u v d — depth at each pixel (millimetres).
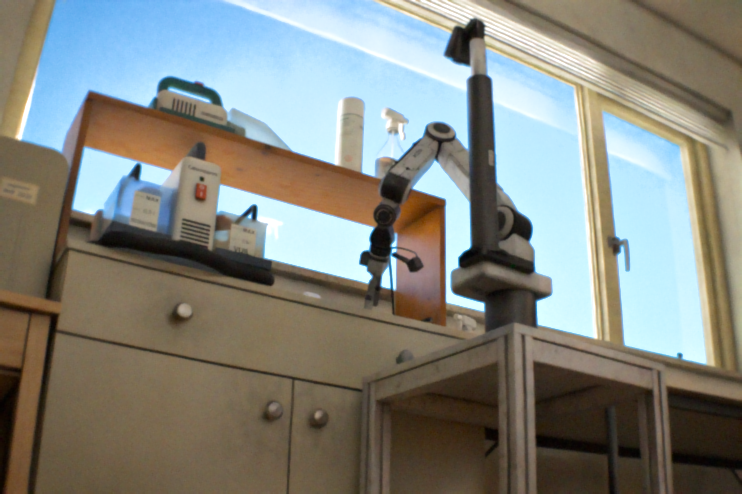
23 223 1525
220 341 1546
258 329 1596
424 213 2180
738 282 3386
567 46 3190
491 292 1621
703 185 3599
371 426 1576
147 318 1485
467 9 2920
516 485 1235
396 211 1726
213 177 1765
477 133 1661
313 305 1675
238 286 1599
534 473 1260
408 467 1668
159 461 1410
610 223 3190
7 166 1543
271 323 1615
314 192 2088
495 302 1606
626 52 3291
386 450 1571
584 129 3294
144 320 1481
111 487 1350
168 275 1534
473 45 1759
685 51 3557
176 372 1481
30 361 1327
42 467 1300
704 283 3409
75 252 1452
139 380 1440
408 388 1517
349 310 1713
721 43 3682
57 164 1600
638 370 1489
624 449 2422
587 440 2334
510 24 3019
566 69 3105
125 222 1815
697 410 1890
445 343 1818
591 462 2472
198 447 1456
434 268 2092
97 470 1347
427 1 2824
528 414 1291
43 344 1348
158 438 1423
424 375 1489
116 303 1463
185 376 1488
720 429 2224
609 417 1718
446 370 1443
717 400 1921
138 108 1770
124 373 1429
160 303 1508
